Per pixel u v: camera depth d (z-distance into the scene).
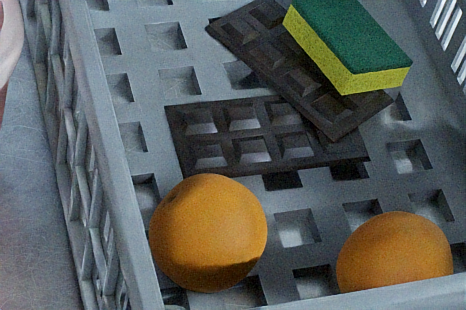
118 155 0.569
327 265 0.721
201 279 0.663
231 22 0.834
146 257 0.533
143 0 0.871
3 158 0.769
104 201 0.624
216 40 0.851
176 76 0.823
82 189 0.658
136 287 0.526
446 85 0.814
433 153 0.782
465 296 0.538
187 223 0.659
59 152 0.729
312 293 0.719
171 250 0.663
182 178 0.755
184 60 0.820
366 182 0.763
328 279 0.725
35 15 0.821
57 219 0.741
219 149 0.763
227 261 0.656
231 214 0.658
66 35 0.699
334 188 0.758
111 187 0.562
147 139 0.773
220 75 0.814
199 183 0.674
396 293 0.529
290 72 0.802
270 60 0.810
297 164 0.764
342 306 0.523
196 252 0.655
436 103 0.811
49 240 0.731
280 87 0.797
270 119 0.786
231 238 0.654
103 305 0.624
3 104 0.686
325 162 0.767
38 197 0.751
